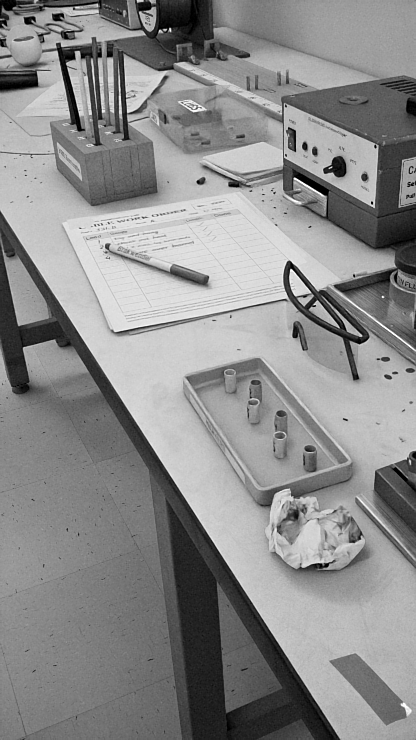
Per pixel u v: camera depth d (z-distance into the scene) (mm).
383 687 403
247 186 1011
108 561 1587
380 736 380
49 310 2236
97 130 967
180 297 764
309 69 1528
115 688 1342
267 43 1755
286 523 487
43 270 837
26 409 2045
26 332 2035
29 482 1803
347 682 406
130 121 1293
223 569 480
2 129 1296
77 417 2004
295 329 672
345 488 529
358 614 442
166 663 1379
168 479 549
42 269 840
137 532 1651
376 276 761
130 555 1597
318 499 521
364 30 1458
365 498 511
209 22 1668
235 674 1353
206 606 907
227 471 550
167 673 1362
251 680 1341
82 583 1542
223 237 878
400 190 804
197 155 1128
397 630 431
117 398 635
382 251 831
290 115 914
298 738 1248
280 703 1101
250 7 1827
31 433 1958
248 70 1496
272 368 626
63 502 1741
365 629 433
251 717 1085
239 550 487
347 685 405
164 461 563
